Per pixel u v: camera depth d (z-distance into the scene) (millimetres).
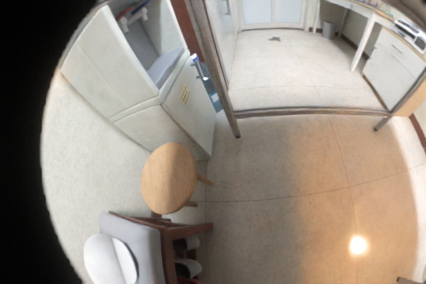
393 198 568
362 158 698
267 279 470
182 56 386
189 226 401
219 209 631
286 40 1391
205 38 272
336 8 1141
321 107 601
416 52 334
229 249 545
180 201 366
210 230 586
